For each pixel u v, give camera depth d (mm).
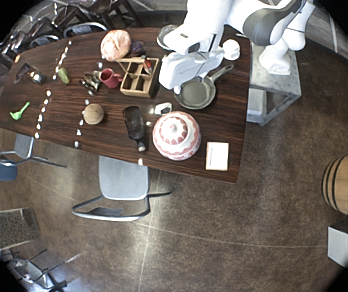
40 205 1995
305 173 1594
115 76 918
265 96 1607
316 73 1669
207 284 1605
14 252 1918
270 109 1721
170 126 588
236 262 1597
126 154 920
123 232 1795
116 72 986
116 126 945
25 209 1888
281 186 1624
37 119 1054
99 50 1032
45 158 1997
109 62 1004
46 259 1908
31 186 2052
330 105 1606
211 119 880
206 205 1714
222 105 880
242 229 1635
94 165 1920
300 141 1638
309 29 1461
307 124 1641
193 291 1613
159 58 957
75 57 1062
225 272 1598
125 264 1752
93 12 1368
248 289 1525
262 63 919
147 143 911
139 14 1876
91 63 1027
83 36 1083
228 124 866
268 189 1643
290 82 897
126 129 935
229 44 829
